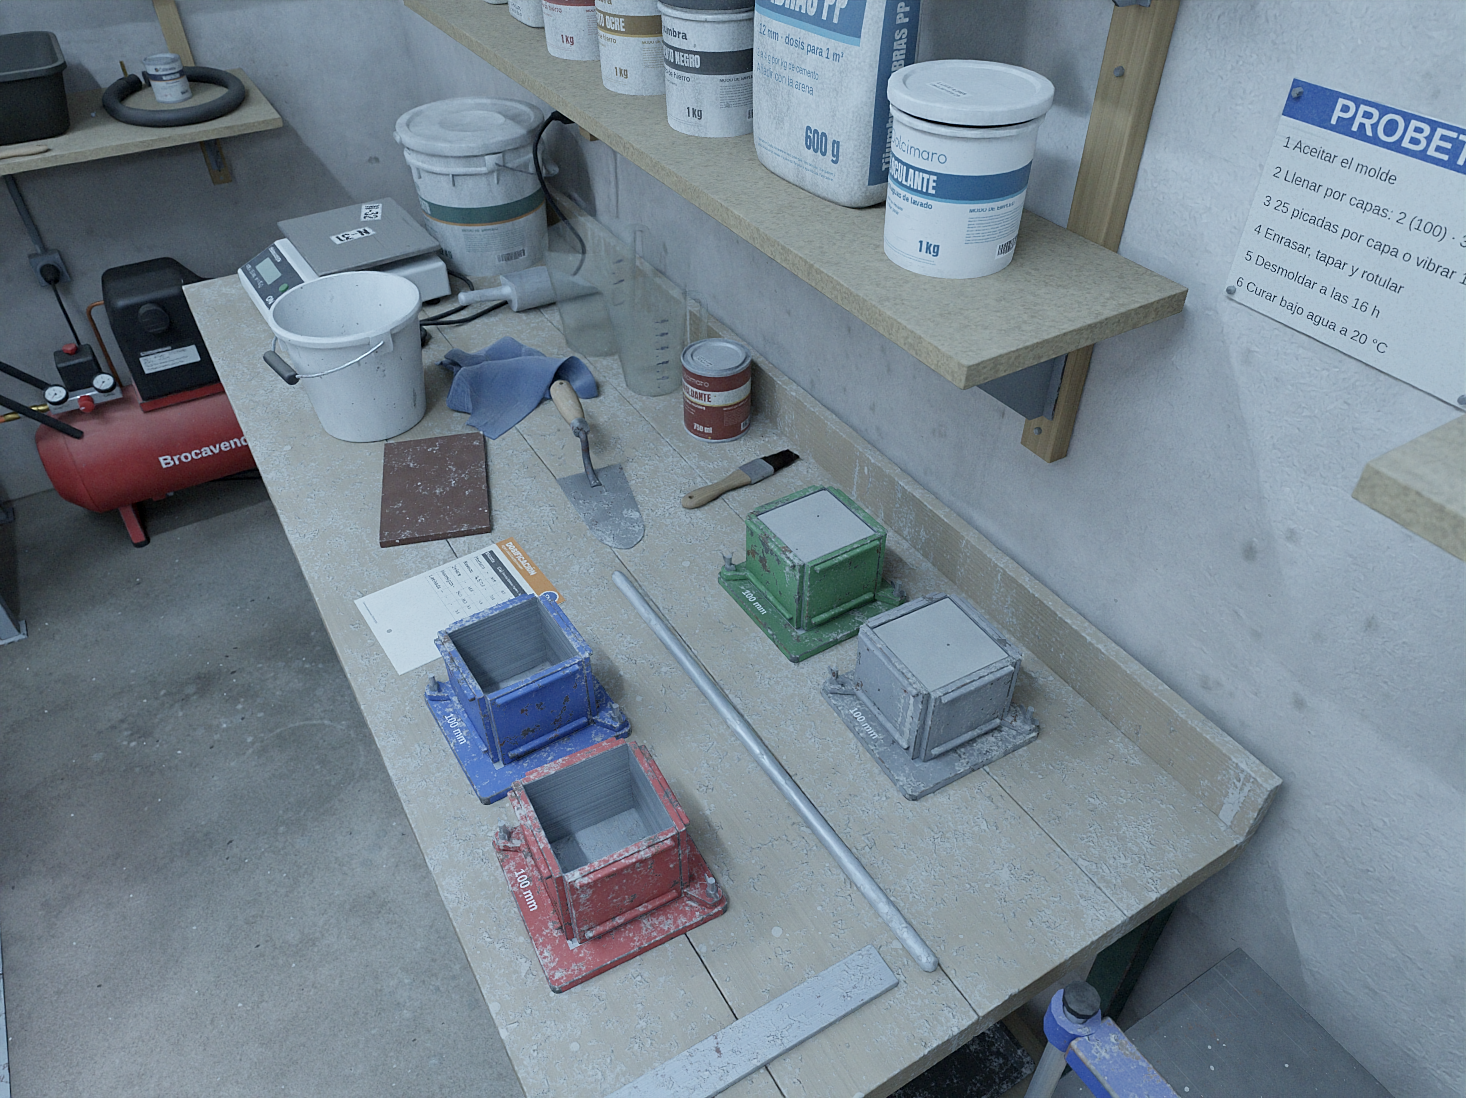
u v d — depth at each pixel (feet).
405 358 4.774
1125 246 3.039
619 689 3.746
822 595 3.839
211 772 6.893
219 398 8.335
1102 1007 4.093
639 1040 2.788
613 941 2.963
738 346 4.864
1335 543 2.773
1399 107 2.277
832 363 4.641
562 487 4.659
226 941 5.978
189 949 5.941
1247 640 3.141
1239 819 3.240
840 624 3.942
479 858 3.215
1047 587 3.873
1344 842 3.082
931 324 2.642
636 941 2.963
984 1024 2.896
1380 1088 3.002
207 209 8.682
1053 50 3.025
